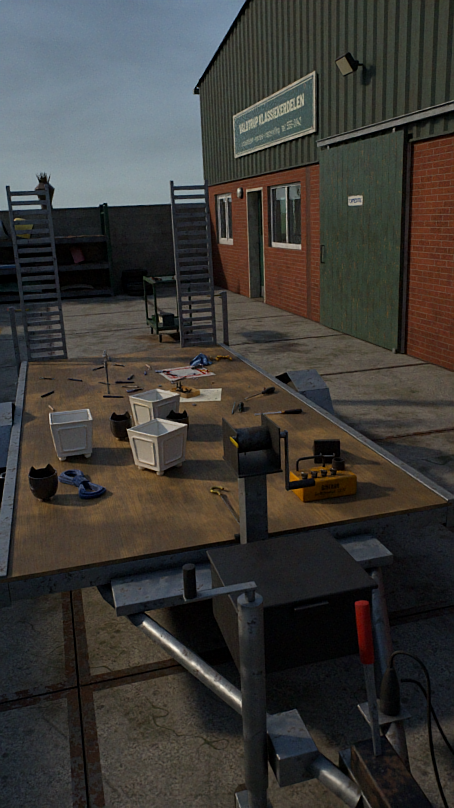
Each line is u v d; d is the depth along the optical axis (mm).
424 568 3088
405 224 7230
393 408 5559
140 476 2976
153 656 2554
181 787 1963
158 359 5407
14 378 7243
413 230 7161
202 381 4628
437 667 2424
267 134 11027
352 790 1460
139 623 2114
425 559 3166
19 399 4323
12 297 13985
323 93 8923
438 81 6421
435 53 6400
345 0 7990
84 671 2487
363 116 7901
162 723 2214
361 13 7644
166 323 9002
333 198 8774
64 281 15268
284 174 10675
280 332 9291
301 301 10584
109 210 15131
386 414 5406
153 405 3427
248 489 2171
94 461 3187
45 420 3881
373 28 7430
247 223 12867
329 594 1795
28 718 2264
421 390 6062
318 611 1777
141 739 2151
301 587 1830
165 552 2306
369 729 2150
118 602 2130
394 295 7513
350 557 1976
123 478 2962
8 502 2732
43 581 2211
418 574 3040
